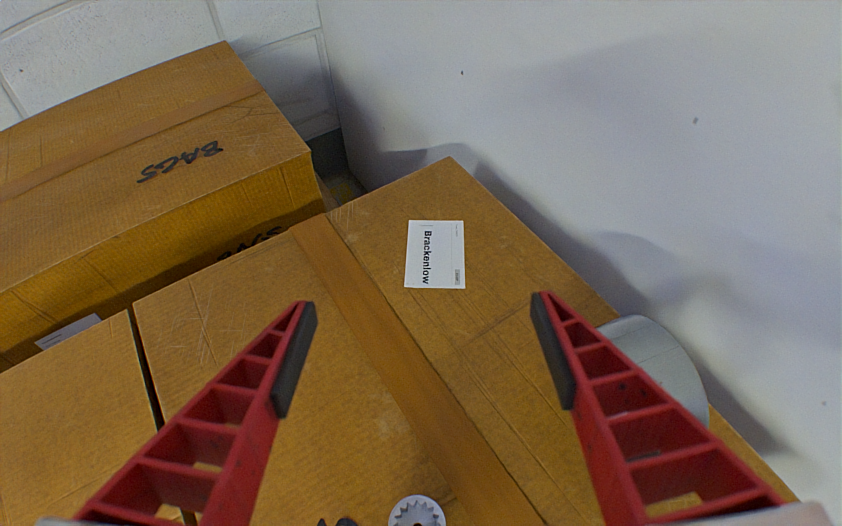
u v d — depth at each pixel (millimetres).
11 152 708
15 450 398
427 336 473
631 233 505
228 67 831
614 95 439
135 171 653
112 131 724
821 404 369
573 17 435
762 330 402
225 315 494
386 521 366
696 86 358
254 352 96
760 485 57
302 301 111
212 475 65
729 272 410
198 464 395
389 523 326
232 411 86
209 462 80
